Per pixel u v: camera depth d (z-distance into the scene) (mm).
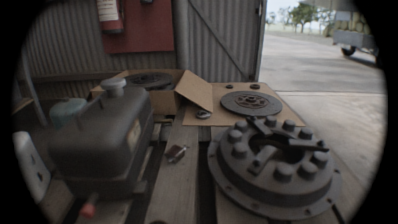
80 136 306
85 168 308
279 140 590
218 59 1764
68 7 1395
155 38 1422
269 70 2835
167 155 546
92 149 295
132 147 387
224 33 1653
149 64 1652
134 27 1379
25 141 367
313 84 2155
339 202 379
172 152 543
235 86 1201
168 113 830
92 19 1446
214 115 814
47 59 1611
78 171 312
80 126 316
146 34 1407
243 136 528
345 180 441
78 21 1450
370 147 957
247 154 449
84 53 1608
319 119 1321
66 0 1361
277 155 561
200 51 1741
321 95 1799
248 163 423
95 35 1514
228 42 1693
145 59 1635
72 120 359
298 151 533
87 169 310
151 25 1373
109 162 309
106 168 312
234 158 441
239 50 1719
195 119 781
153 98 796
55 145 292
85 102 614
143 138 481
